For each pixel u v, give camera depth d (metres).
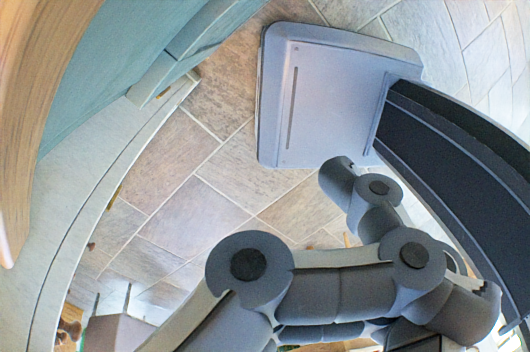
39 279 0.087
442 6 0.612
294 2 0.617
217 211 1.111
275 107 0.589
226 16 0.150
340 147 0.671
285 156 0.663
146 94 0.156
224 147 0.907
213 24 0.136
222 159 0.939
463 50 0.738
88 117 0.107
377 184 0.070
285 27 0.487
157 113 0.372
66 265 0.116
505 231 0.216
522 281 0.149
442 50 0.742
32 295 0.074
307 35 0.487
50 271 0.100
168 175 0.946
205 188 1.016
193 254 1.306
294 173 1.037
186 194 1.021
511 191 0.211
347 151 0.684
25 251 0.087
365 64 0.525
